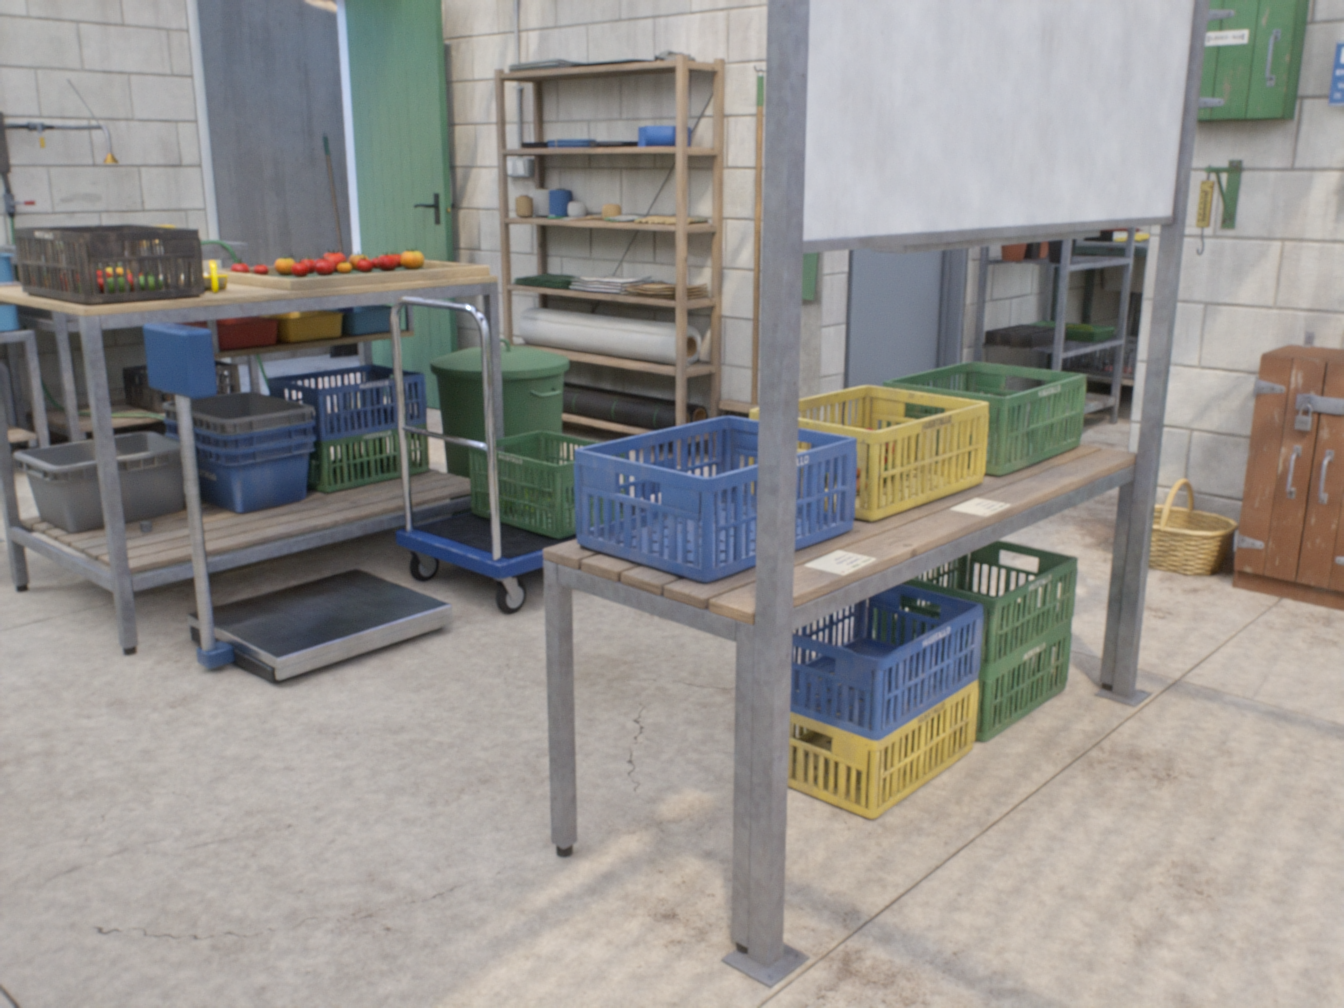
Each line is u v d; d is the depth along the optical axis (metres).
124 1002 1.820
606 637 3.239
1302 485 3.433
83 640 3.208
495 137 5.845
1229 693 2.908
